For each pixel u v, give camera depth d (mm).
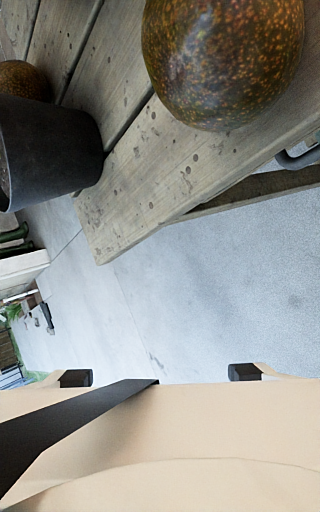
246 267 1303
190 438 50
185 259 1586
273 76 120
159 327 1944
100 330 2681
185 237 1543
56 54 340
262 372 111
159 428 54
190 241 1523
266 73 118
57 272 3139
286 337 1242
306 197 1035
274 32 111
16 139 250
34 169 268
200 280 1542
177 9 109
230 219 1301
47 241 3126
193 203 251
